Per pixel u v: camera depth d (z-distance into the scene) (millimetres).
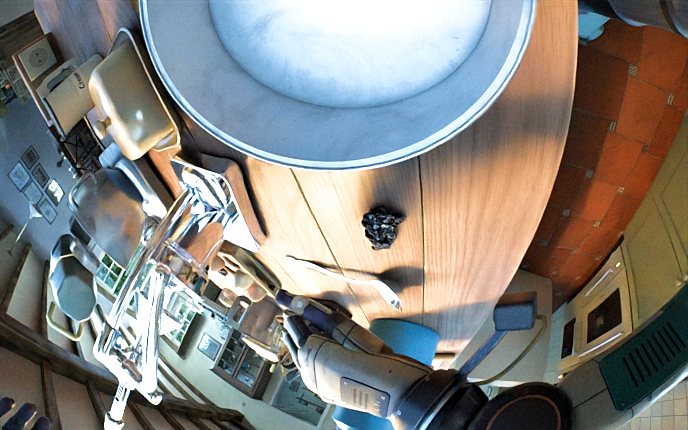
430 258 280
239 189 279
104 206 279
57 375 649
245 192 292
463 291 312
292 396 6628
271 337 730
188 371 4011
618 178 752
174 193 416
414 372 149
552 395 77
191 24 118
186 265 244
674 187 378
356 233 292
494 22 79
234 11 125
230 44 150
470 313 358
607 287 966
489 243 226
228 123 151
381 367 155
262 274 524
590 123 692
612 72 452
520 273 1611
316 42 137
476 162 169
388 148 124
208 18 129
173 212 240
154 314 171
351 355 168
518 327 106
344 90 161
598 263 1222
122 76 156
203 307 5103
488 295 300
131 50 152
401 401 134
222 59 154
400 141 121
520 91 115
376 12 111
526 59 98
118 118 172
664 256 432
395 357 163
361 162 130
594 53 458
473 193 191
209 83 147
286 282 527
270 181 274
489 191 183
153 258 222
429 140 106
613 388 52
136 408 1289
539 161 143
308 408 6267
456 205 208
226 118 152
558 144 125
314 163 142
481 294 303
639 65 327
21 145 1249
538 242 1382
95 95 150
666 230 434
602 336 842
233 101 158
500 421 81
